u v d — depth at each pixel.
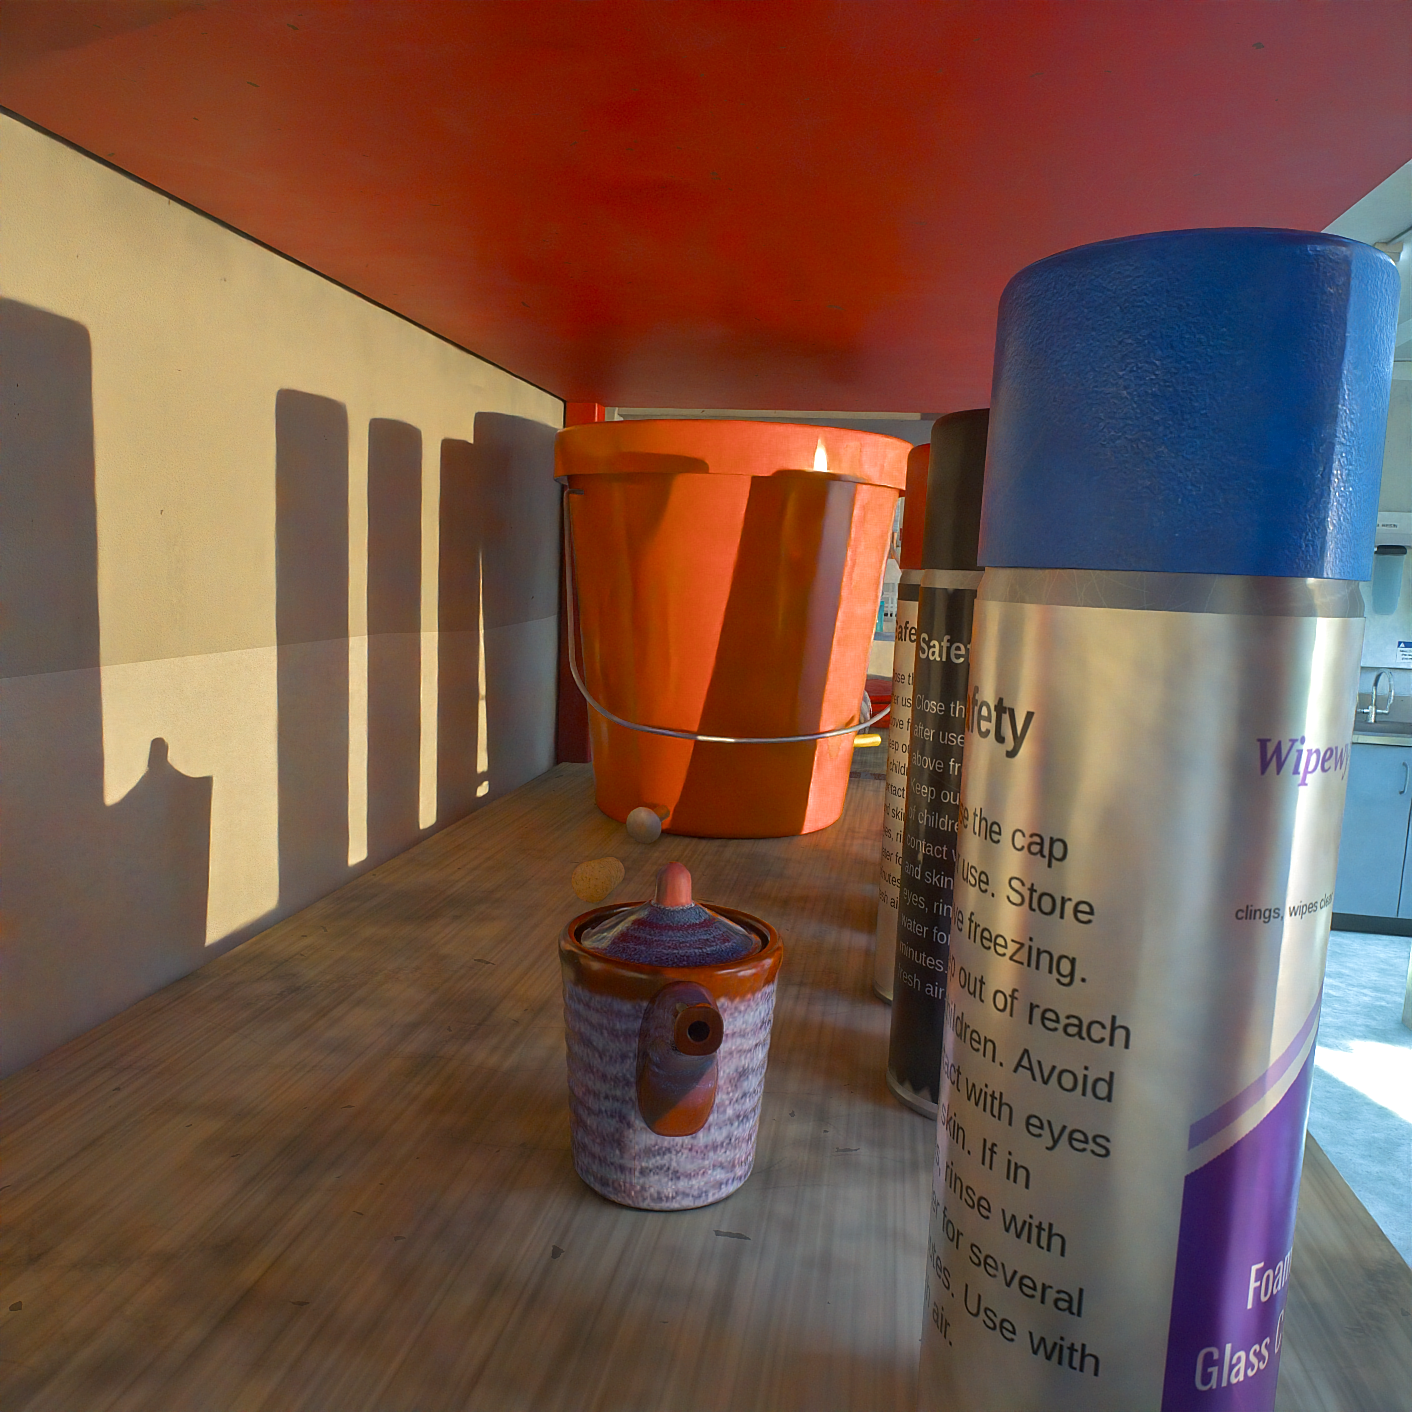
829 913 0.629
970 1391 0.210
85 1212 0.321
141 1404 0.250
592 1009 0.326
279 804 0.585
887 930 0.499
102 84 0.353
